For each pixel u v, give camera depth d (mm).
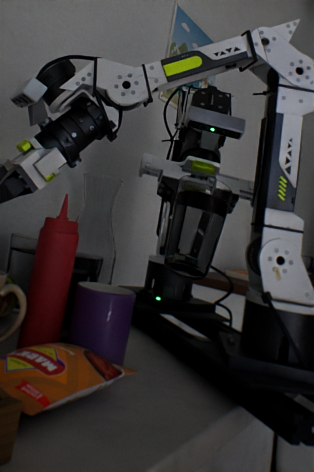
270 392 616
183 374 725
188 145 871
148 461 450
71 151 718
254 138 2344
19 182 661
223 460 672
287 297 701
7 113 994
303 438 545
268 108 806
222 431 585
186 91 1022
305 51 3137
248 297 726
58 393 485
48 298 683
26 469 401
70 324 687
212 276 1780
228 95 929
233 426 618
